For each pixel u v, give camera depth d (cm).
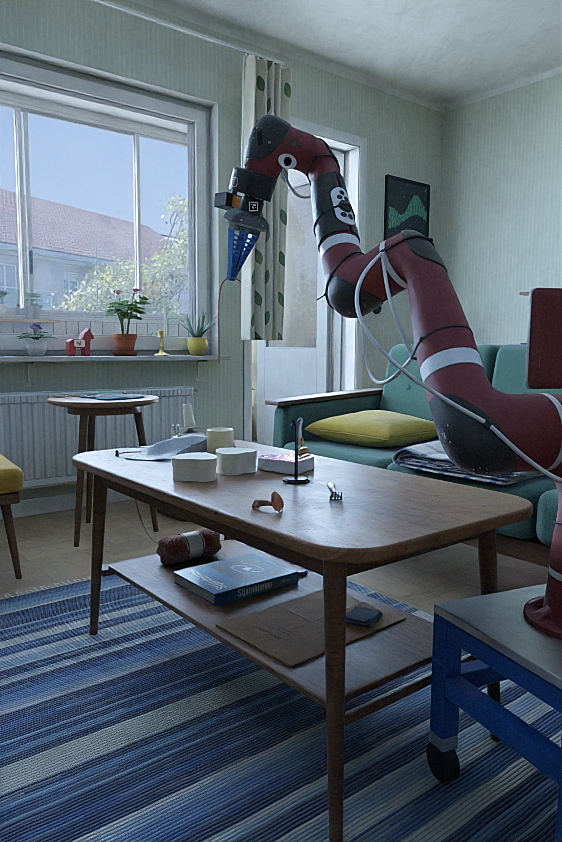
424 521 111.9
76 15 301.7
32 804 114.3
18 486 220.1
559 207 403.9
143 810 113.0
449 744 119.2
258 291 351.6
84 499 324.8
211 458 143.4
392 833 108.1
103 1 290.1
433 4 328.2
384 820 111.0
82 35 304.2
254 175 147.4
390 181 437.0
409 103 444.0
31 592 212.9
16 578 224.6
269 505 118.3
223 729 137.0
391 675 119.4
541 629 107.6
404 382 281.7
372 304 133.4
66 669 161.8
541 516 173.5
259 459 156.2
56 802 114.8
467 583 223.7
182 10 332.7
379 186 433.4
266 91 339.7
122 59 317.1
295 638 132.7
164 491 134.2
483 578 130.6
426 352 115.2
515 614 114.7
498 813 112.9
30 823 109.8
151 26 324.7
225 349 369.4
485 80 421.3
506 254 434.0
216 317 366.4
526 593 124.5
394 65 399.8
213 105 355.4
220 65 350.9
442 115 466.1
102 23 309.4
